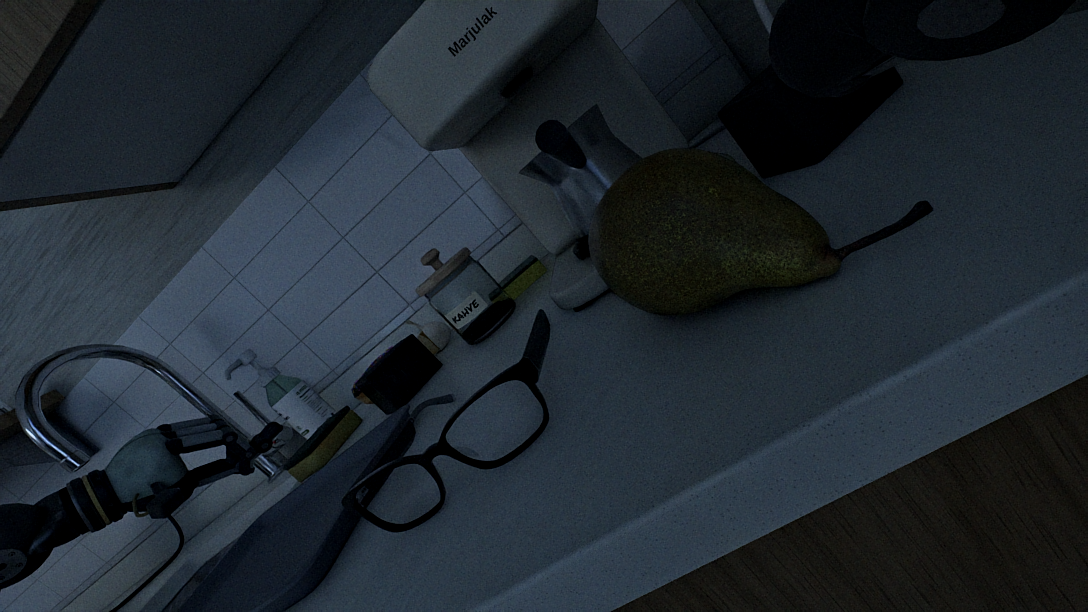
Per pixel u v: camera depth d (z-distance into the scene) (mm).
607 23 631
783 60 77
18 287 860
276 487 755
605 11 626
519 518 199
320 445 610
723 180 192
